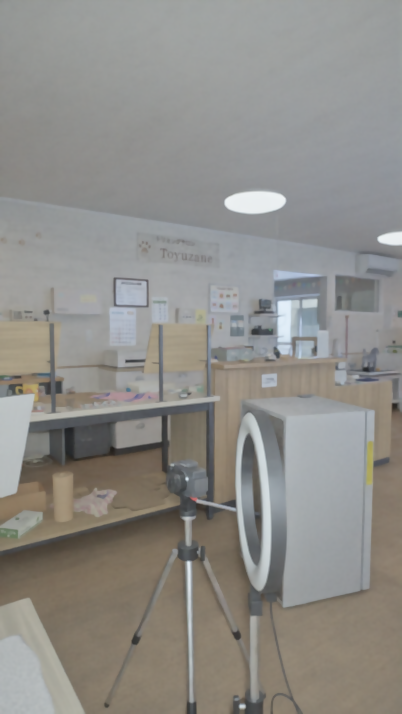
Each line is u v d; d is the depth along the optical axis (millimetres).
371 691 1466
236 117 2474
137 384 3152
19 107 2356
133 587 2073
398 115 2443
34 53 1892
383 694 1454
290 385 3249
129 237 4668
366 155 3009
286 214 4557
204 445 2983
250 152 2965
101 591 2040
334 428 1919
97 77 2078
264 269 5761
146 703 1421
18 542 2181
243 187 3695
